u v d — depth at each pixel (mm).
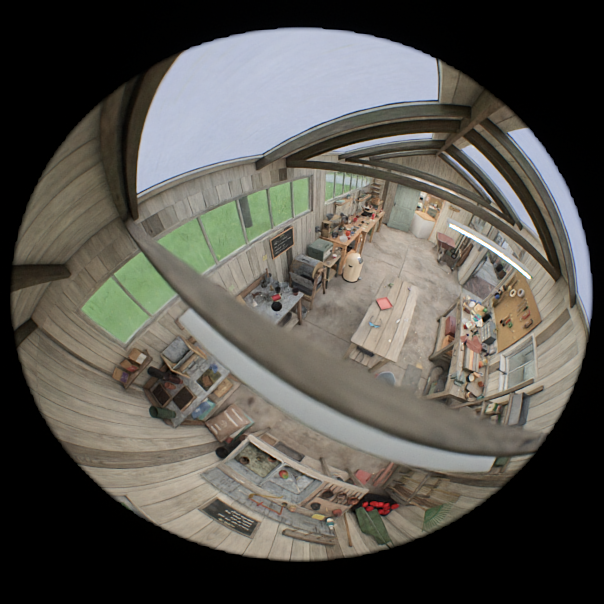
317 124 797
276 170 1601
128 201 518
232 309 189
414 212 4542
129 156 201
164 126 247
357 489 698
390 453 229
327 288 3462
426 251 4445
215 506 308
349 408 118
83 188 166
